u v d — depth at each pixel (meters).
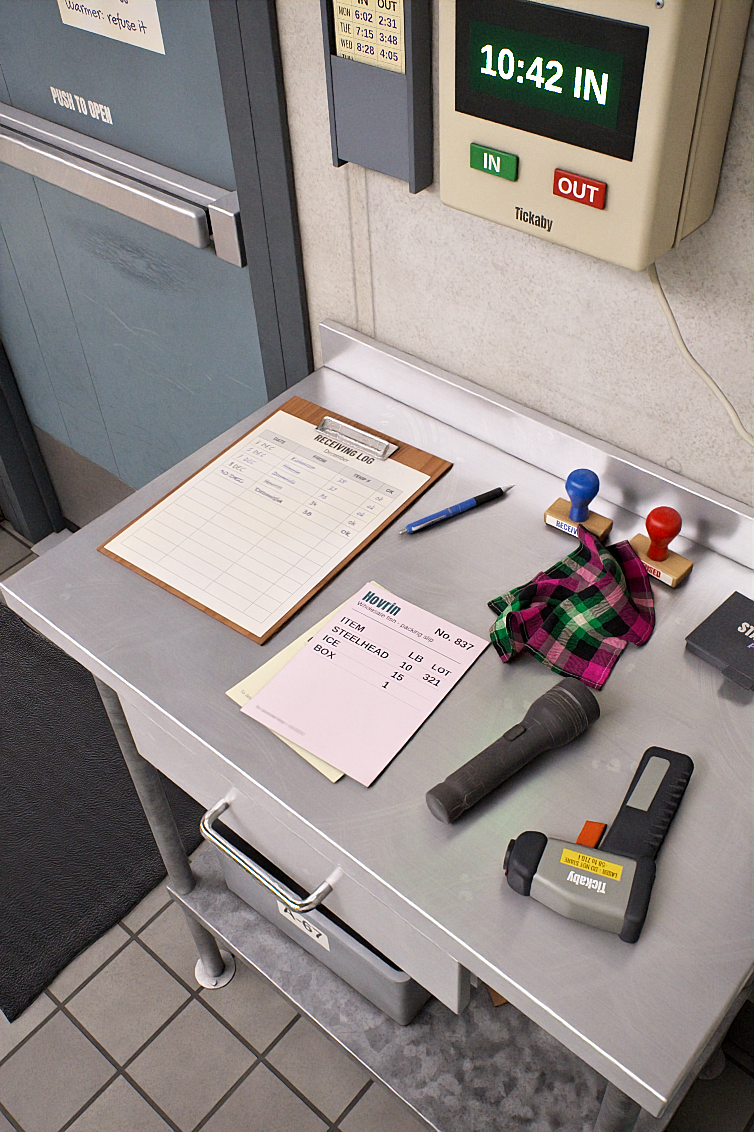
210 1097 1.603
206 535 1.084
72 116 1.522
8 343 2.138
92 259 1.718
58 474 2.363
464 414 1.173
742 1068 1.596
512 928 0.775
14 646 2.263
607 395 1.043
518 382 1.116
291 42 1.056
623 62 0.708
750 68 0.770
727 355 0.923
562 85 0.749
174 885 1.513
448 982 0.841
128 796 1.982
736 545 1.015
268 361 1.388
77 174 1.477
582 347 1.029
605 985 0.743
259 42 1.069
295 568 1.044
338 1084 1.607
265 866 1.547
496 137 0.814
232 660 0.970
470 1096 1.315
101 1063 1.646
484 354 1.126
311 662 0.960
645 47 0.693
